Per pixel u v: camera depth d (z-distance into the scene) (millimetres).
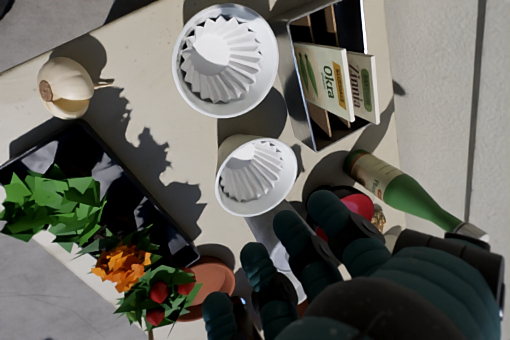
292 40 329
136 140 334
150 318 300
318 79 309
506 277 473
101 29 279
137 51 298
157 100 325
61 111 251
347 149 469
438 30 365
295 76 323
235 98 296
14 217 225
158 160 354
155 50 304
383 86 444
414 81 439
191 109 344
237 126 377
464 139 415
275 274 113
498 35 304
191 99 263
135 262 265
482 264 51
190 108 343
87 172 288
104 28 279
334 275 102
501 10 290
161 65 312
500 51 310
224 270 461
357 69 291
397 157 526
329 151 456
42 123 291
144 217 374
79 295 1344
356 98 315
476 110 376
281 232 119
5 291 1201
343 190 422
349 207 480
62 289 1298
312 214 109
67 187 230
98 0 929
